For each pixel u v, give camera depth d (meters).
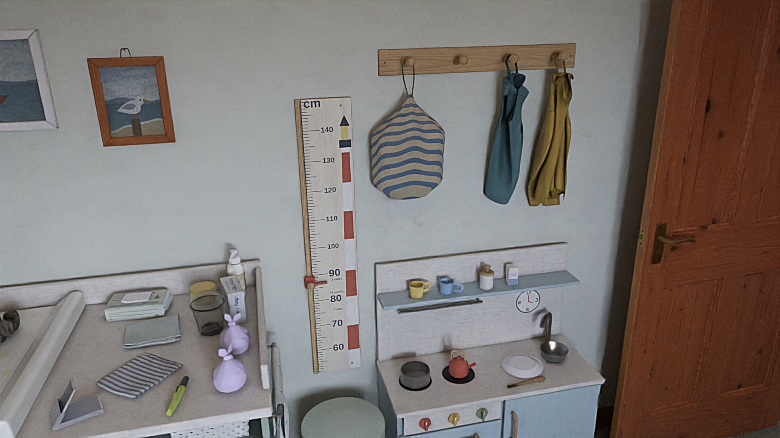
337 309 2.054
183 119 1.731
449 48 1.834
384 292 2.046
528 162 2.054
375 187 1.891
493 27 1.861
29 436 1.252
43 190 1.705
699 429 2.407
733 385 2.391
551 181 1.965
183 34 1.655
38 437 1.249
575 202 2.156
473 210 2.066
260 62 1.729
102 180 1.735
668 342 2.205
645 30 1.991
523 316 2.226
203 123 1.749
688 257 2.073
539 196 2.008
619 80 2.031
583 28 1.935
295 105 1.780
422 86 1.871
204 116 1.743
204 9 1.646
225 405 1.341
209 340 1.605
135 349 1.568
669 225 1.999
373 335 2.142
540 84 1.965
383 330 2.098
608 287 2.328
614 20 1.951
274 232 1.917
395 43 1.805
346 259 1.997
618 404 2.242
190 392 1.388
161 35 1.642
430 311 2.118
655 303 2.103
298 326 2.055
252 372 1.461
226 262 1.913
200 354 1.540
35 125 1.626
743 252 2.138
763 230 2.129
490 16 1.847
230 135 1.779
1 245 1.729
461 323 2.169
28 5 1.543
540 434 2.043
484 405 1.941
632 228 2.258
